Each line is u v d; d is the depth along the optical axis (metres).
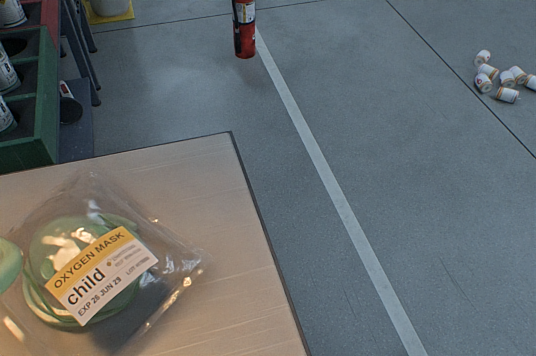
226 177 0.453
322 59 2.155
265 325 0.352
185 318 0.356
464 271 1.408
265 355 0.337
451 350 1.247
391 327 1.289
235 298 0.367
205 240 0.404
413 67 2.113
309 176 1.666
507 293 1.359
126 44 2.237
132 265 0.341
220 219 0.419
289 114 1.893
